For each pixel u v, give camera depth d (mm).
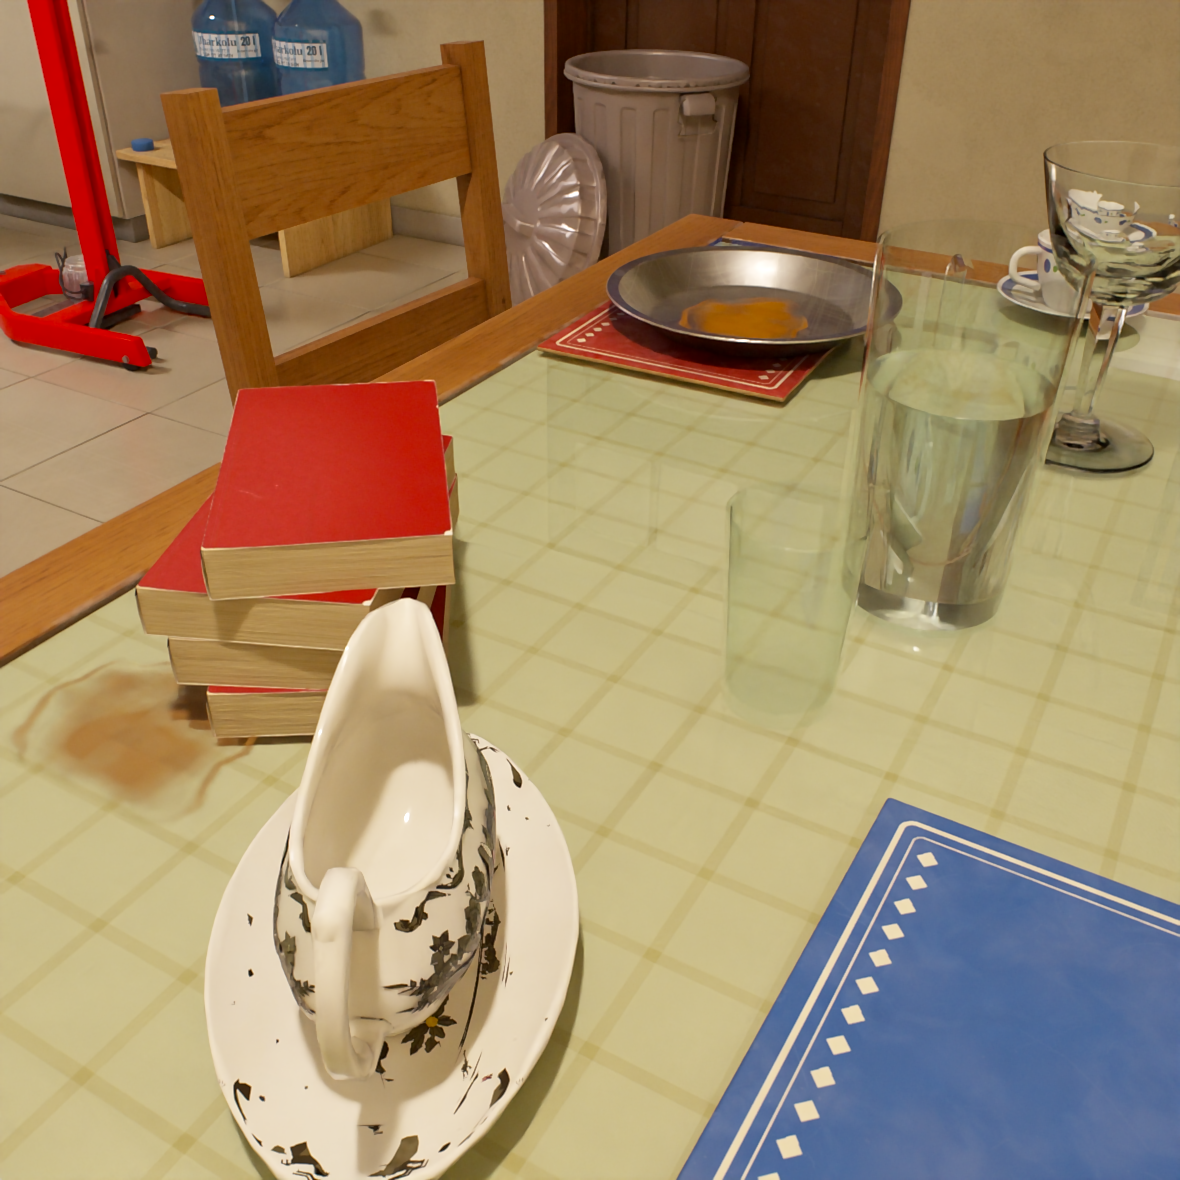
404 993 357
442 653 429
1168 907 468
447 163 1263
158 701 577
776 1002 428
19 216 3977
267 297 3325
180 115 985
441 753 481
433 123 1232
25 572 676
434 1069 399
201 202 1020
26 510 2262
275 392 644
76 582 668
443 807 474
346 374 1209
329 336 1196
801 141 3268
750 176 3397
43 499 2301
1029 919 462
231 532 514
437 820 473
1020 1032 418
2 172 3857
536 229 2998
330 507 535
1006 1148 380
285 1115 375
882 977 437
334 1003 310
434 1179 355
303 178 1104
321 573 517
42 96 3593
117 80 3521
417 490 551
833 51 3112
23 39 3518
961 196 2941
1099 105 2693
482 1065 395
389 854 464
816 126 3228
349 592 522
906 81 2877
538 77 3364
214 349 2983
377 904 351
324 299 3320
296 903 368
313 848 437
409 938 358
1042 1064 407
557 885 455
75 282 3054
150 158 3485
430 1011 373
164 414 2646
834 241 1267
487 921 456
